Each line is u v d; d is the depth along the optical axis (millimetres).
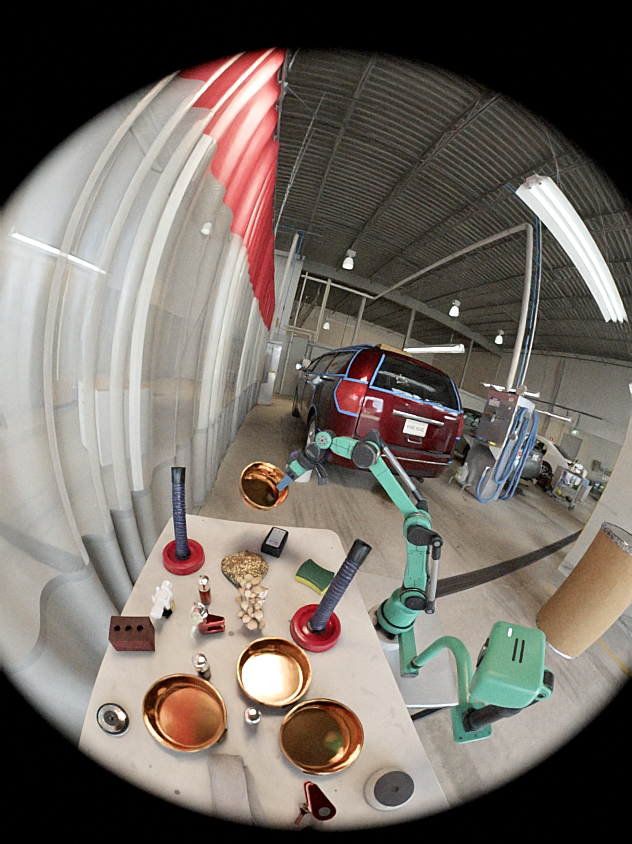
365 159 2498
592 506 4138
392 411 2233
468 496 3180
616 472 1140
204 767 89
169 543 470
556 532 2365
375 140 1952
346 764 117
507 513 2802
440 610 1159
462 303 7787
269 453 3122
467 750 294
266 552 566
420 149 1882
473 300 7099
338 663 319
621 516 994
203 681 206
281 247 7113
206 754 111
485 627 998
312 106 1331
